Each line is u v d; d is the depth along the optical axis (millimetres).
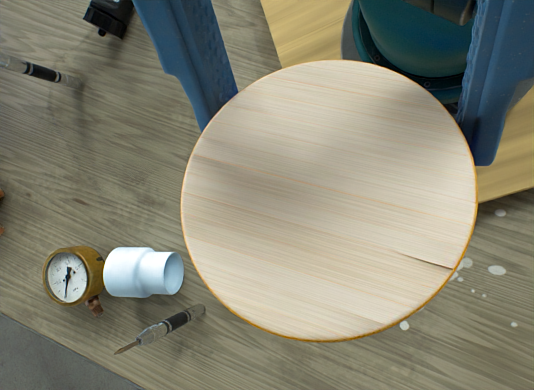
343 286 124
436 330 416
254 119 145
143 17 130
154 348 506
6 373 1612
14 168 560
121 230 516
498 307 401
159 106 498
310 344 452
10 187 562
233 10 469
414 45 257
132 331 514
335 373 445
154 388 507
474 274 406
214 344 484
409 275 121
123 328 518
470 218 122
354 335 120
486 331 404
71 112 533
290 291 126
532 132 374
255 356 470
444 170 127
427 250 122
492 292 402
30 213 554
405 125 133
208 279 133
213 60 144
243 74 468
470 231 121
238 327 475
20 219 559
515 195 395
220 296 130
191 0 128
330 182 133
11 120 560
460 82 295
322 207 131
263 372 468
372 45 311
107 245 522
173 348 499
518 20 106
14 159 560
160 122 498
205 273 133
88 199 529
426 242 122
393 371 429
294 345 457
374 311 120
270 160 139
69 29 531
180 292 495
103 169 522
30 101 550
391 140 133
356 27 316
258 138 142
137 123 507
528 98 374
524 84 334
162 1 124
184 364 495
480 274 404
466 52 247
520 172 377
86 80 526
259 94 147
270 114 144
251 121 145
